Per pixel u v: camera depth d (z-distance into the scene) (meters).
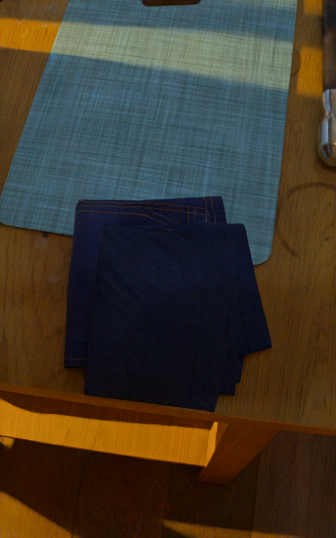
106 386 0.527
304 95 0.669
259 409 0.537
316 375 0.550
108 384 0.527
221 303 0.559
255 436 0.778
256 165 0.629
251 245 0.594
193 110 0.653
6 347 0.551
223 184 0.619
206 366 0.540
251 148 0.637
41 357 0.549
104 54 0.681
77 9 0.708
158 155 0.630
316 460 1.302
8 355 0.549
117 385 0.529
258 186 0.620
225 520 1.249
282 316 0.570
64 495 1.260
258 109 0.657
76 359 0.538
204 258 0.571
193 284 0.561
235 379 0.543
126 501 1.260
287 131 0.649
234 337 0.554
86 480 1.274
